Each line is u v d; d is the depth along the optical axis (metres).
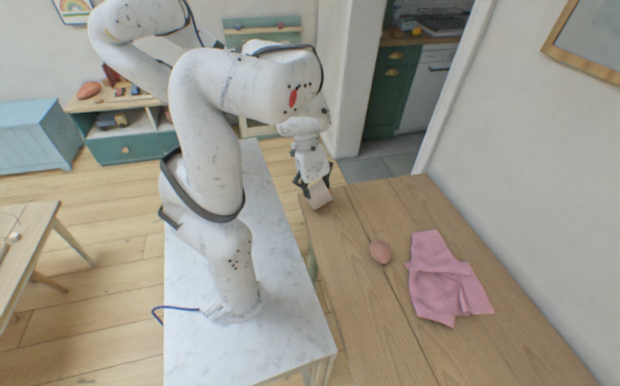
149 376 1.306
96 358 1.351
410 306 0.786
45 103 2.146
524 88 0.755
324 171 0.912
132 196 2.102
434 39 2.086
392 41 2.019
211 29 2.234
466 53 0.897
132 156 2.330
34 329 1.434
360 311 0.772
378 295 0.806
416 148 2.638
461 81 0.951
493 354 0.706
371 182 1.142
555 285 0.754
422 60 2.204
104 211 1.992
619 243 0.606
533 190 0.773
